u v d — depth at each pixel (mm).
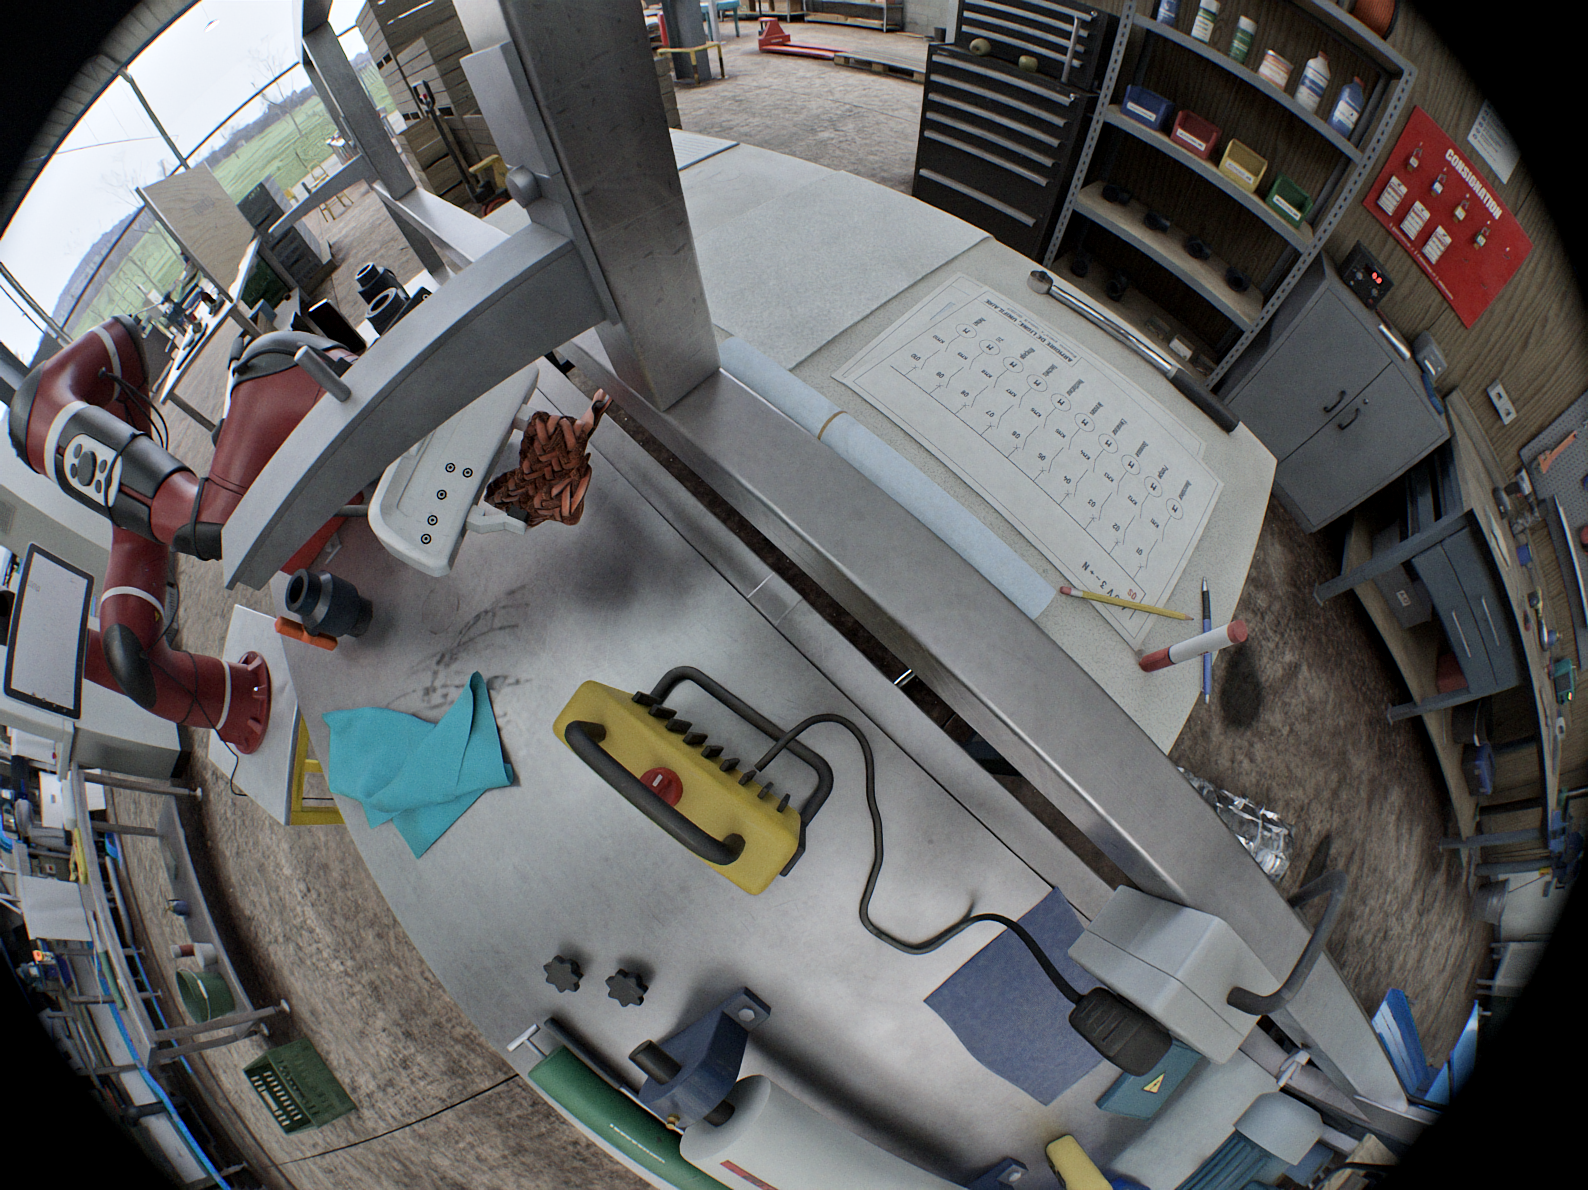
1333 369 830
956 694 182
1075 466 459
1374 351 632
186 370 1071
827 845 377
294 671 463
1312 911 770
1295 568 1254
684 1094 206
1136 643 390
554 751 418
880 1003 319
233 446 211
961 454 471
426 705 439
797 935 350
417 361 114
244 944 923
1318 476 1112
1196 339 1553
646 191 125
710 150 771
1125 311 1608
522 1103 823
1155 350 521
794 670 432
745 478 202
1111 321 515
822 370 522
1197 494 438
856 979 330
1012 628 173
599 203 117
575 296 142
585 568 480
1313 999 78
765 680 430
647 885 372
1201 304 1444
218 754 528
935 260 585
